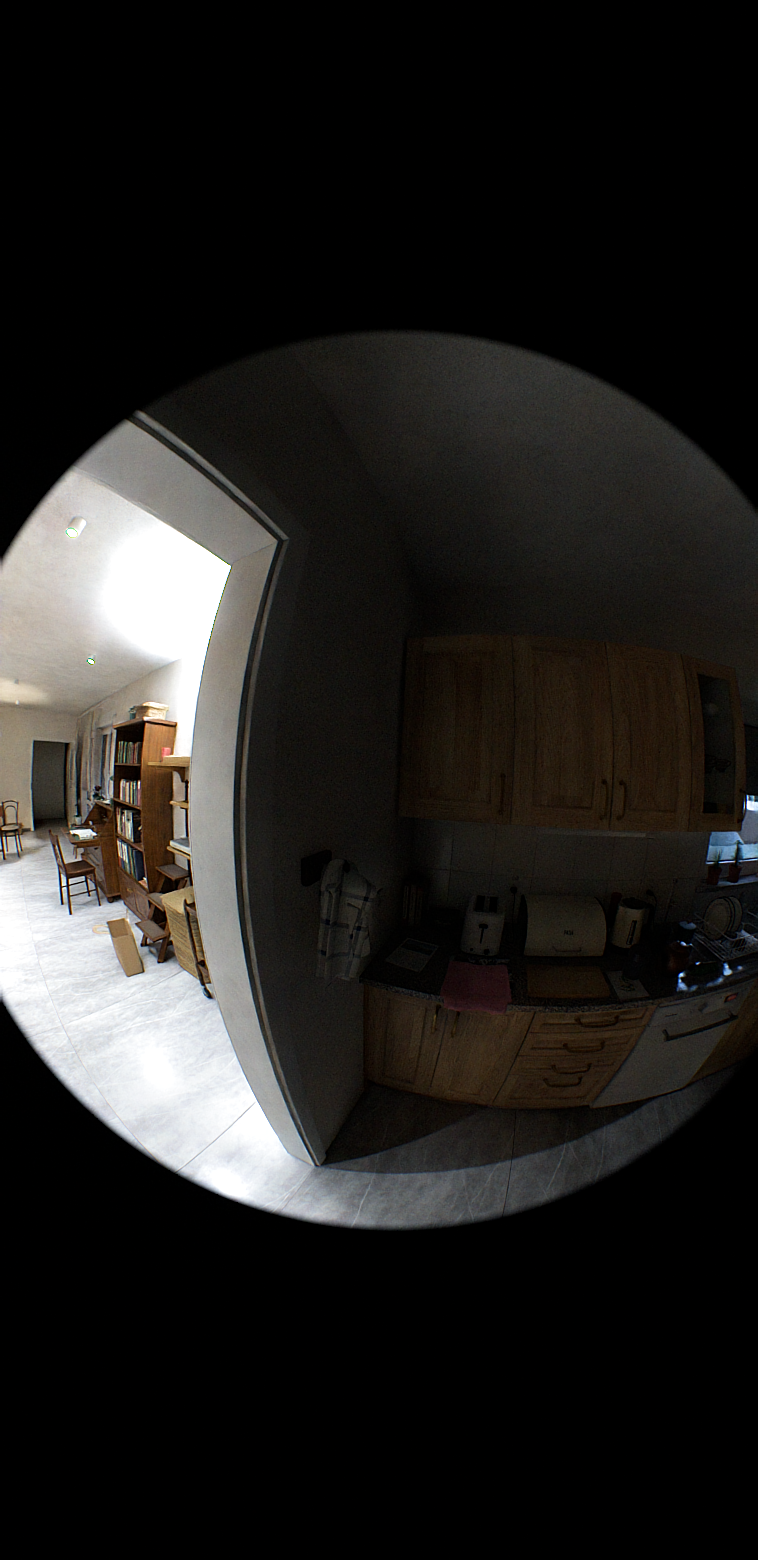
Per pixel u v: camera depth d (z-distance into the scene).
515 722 0.958
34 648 1.071
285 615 0.431
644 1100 0.441
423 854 1.406
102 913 1.770
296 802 0.538
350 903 0.560
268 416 0.218
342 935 0.546
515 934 1.140
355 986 0.818
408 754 1.080
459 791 1.022
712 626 0.855
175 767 1.966
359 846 0.827
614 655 0.828
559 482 0.545
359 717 0.783
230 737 0.391
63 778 4.401
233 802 0.387
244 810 0.394
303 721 0.544
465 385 0.251
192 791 0.424
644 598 1.005
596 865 1.134
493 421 0.368
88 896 1.923
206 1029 1.064
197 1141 0.326
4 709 1.992
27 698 2.098
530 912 1.043
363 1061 0.884
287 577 0.414
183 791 2.071
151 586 1.067
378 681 0.894
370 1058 0.873
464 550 1.048
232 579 0.418
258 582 0.391
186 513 0.257
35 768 3.516
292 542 0.401
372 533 0.738
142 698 2.462
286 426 0.269
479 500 0.733
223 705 0.400
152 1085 0.508
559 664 0.903
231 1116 0.547
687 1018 0.453
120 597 1.050
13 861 1.580
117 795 2.138
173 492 0.203
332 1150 0.499
